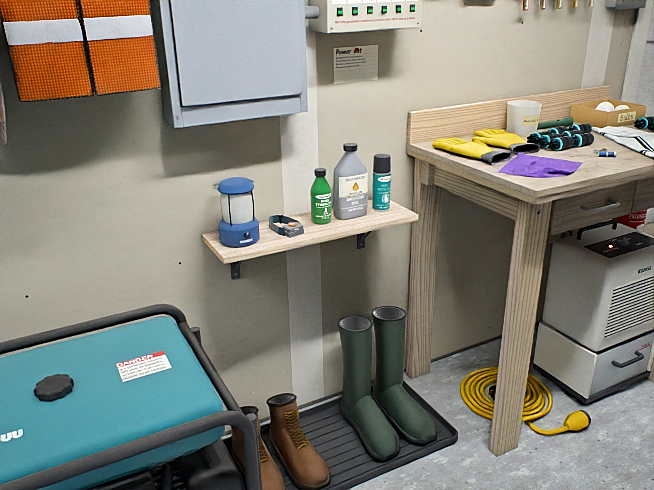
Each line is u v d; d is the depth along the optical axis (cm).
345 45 173.8
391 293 215.9
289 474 183.2
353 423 203.2
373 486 182.0
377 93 184.3
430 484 182.3
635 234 211.7
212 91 149.7
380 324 197.7
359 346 192.0
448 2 185.0
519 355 178.8
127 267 166.1
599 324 199.6
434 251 212.1
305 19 165.4
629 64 231.1
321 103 176.6
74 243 157.1
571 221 168.6
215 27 144.7
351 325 201.3
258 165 174.0
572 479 183.2
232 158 169.5
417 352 226.1
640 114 213.5
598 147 186.4
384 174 181.7
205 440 122.6
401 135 194.0
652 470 185.9
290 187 181.4
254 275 186.3
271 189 178.7
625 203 177.4
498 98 207.7
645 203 182.0
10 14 123.8
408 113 191.4
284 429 187.6
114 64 135.2
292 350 203.6
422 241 207.8
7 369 133.4
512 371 180.0
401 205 204.0
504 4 195.1
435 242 210.9
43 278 156.5
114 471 114.9
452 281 228.5
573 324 208.9
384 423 193.5
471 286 234.4
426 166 193.7
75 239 156.9
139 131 155.0
